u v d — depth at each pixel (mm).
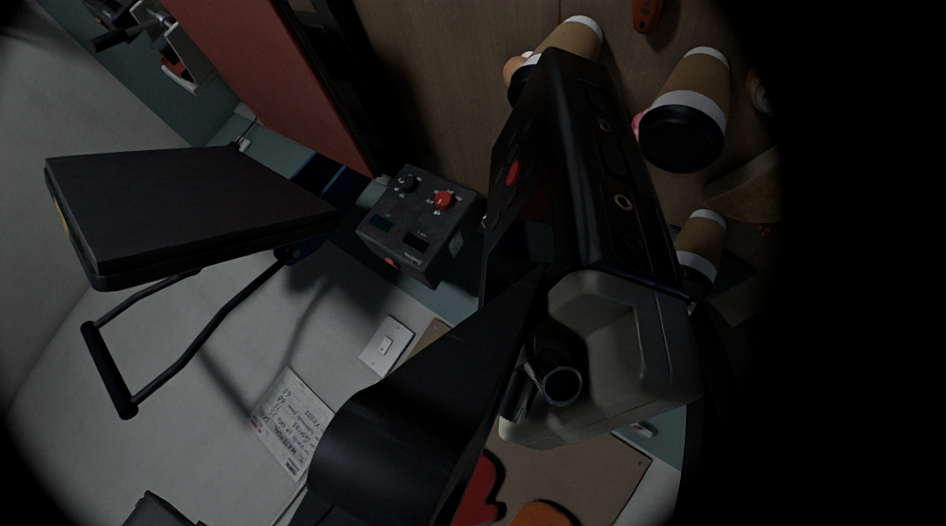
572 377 83
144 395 588
